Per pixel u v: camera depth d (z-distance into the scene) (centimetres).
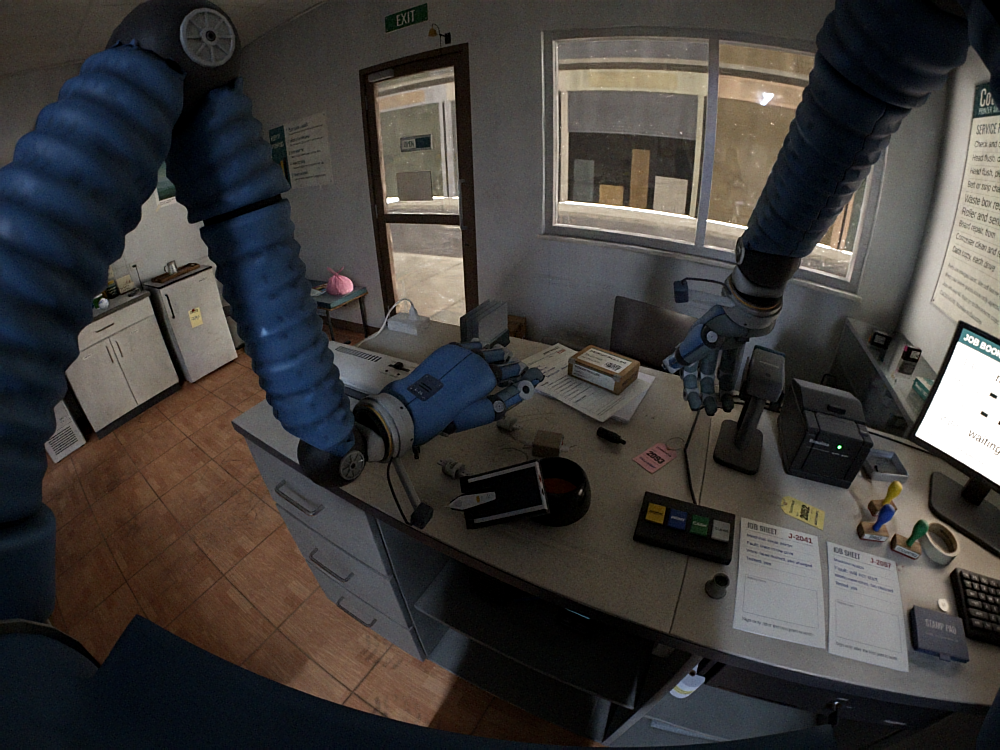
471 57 186.5
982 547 39.0
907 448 65.3
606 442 76.5
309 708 12.8
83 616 111.0
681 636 42.8
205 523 166.3
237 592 136.7
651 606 47.1
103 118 13.5
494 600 94.0
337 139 259.1
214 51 18.2
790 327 174.2
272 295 30.9
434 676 114.2
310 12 210.4
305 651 118.9
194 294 261.2
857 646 34.8
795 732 10.1
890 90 13.8
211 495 182.5
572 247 218.5
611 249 207.6
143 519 163.9
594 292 225.1
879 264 134.1
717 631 42.4
